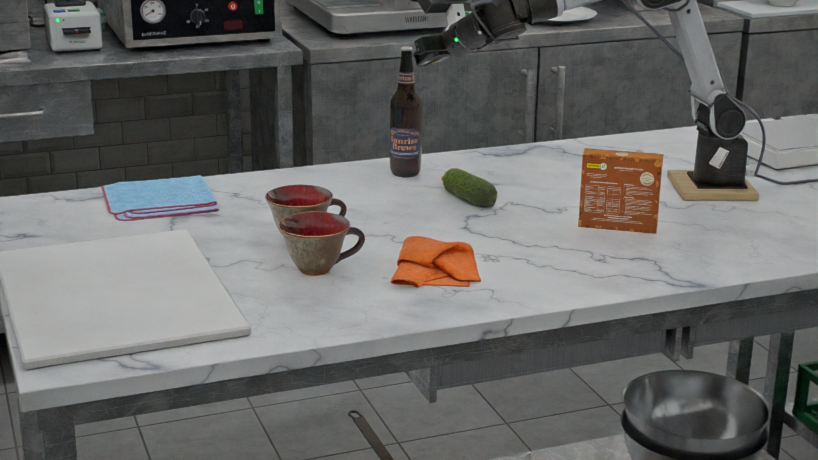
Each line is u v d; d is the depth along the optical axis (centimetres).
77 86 331.2
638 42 382.9
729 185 234.4
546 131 382.2
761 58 400.3
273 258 204.4
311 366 175.9
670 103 394.2
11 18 332.7
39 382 164.9
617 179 214.6
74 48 339.9
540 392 355.0
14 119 328.5
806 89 410.3
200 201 225.8
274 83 353.4
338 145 360.2
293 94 368.9
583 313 188.9
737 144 232.6
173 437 330.2
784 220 223.2
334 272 199.4
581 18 380.9
